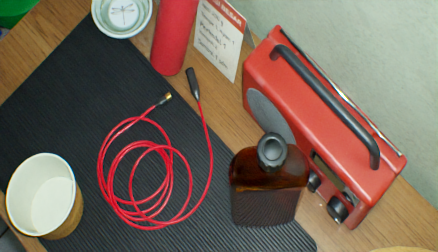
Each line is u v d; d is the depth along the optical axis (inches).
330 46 27.77
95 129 30.08
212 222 28.16
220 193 28.65
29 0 46.17
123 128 29.88
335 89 24.91
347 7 24.44
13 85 31.33
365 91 27.90
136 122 30.12
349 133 24.46
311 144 24.70
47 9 32.89
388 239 27.77
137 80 30.96
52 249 28.02
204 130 29.83
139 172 29.18
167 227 28.16
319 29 27.55
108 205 28.65
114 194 28.84
